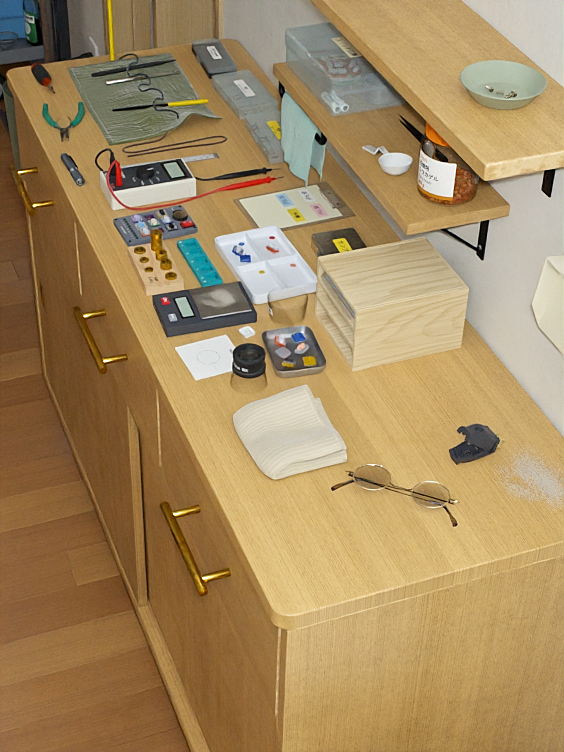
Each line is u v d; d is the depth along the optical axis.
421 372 1.677
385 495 1.502
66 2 3.567
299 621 1.371
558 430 1.606
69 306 2.256
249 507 1.482
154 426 1.776
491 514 1.483
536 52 1.476
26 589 2.448
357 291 1.649
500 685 1.579
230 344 1.708
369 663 1.458
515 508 1.492
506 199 1.609
